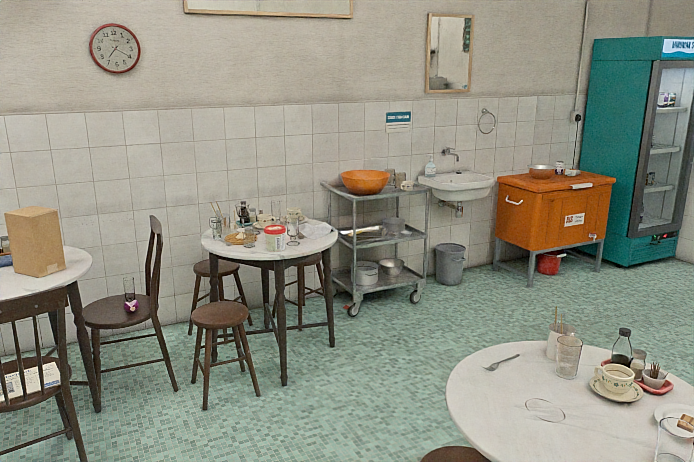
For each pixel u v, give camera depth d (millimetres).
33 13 3014
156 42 3310
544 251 4356
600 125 4752
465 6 4147
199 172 3609
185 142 3522
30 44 3044
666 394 1653
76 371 3213
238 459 2502
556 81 4705
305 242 3038
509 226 4474
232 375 3169
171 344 3516
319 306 4056
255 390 2953
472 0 4159
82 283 3470
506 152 4659
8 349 3383
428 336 3613
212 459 2502
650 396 1643
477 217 4703
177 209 3607
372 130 4071
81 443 2299
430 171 4266
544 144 4818
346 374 3177
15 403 2134
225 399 2945
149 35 3285
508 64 4448
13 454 2536
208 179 3644
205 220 3704
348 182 3768
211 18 3408
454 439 2631
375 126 4071
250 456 2521
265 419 2780
